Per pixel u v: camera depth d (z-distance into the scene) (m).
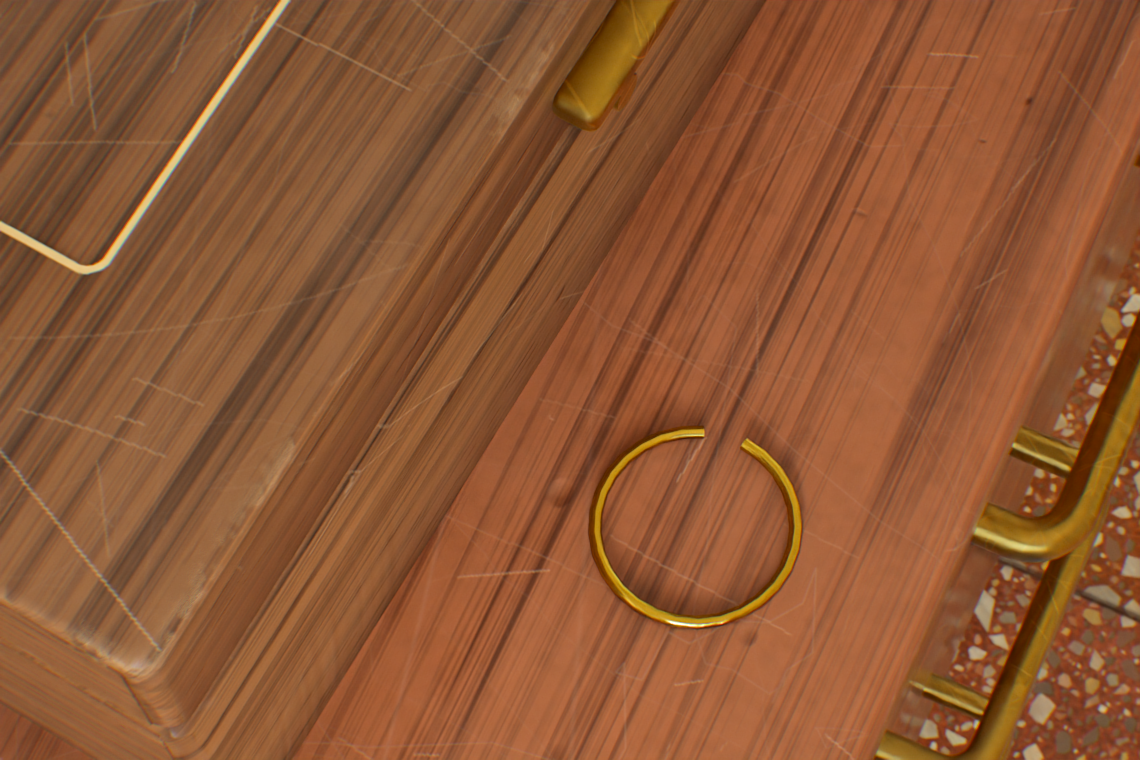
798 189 0.508
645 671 0.478
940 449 0.491
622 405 0.495
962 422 0.492
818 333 0.499
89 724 0.442
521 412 0.495
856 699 0.476
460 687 0.478
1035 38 0.518
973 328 0.498
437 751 0.475
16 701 0.465
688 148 0.512
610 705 0.477
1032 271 0.502
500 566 0.485
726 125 0.513
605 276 0.503
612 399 0.495
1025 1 0.520
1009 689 0.764
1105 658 1.303
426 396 0.442
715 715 0.475
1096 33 0.518
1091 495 0.594
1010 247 0.503
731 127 0.513
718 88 0.516
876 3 0.521
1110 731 1.291
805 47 0.518
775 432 0.493
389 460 0.440
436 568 0.486
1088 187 0.507
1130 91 0.514
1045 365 0.506
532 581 0.484
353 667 0.480
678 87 0.492
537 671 0.479
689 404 0.495
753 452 0.489
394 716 0.477
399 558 0.473
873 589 0.482
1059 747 1.289
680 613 0.482
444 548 0.487
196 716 0.416
